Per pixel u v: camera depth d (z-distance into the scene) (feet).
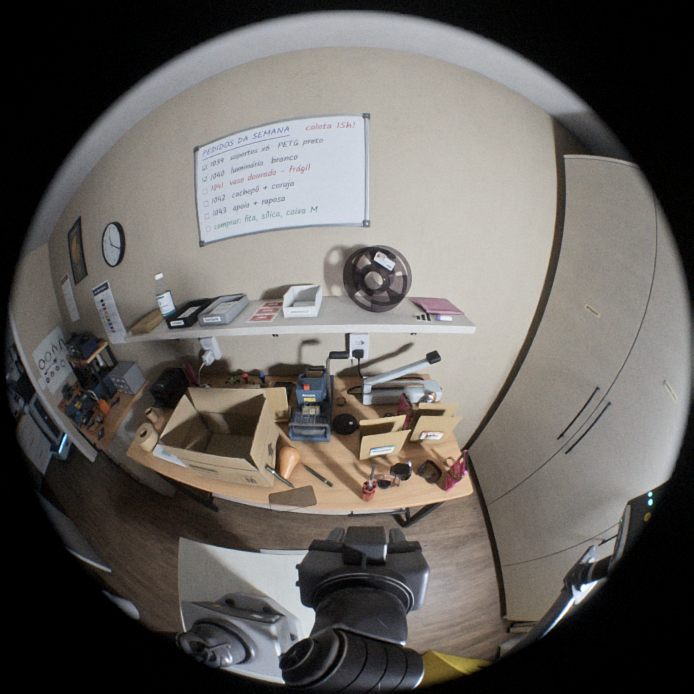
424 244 2.130
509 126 0.965
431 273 2.330
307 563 0.314
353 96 1.053
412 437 2.116
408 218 1.964
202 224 1.838
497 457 3.327
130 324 2.556
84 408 2.139
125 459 2.200
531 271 2.184
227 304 2.248
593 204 0.814
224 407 1.975
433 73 0.660
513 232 1.908
